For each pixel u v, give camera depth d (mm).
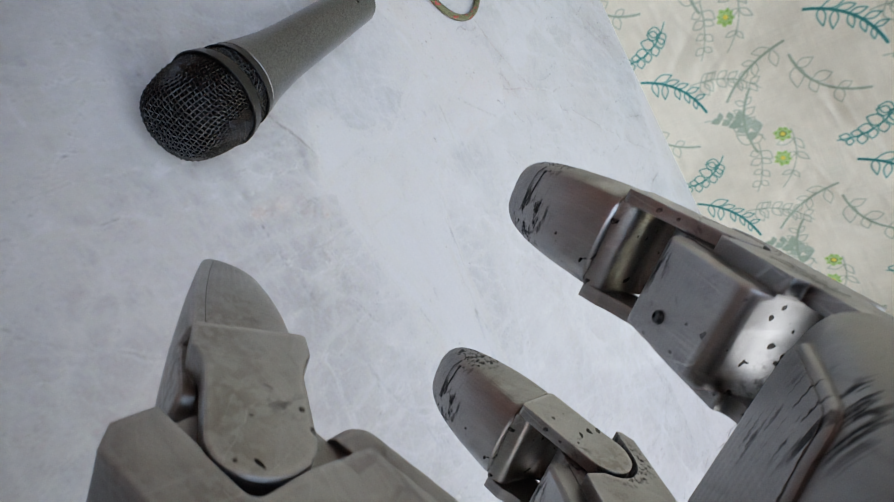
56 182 240
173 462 50
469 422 149
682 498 561
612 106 643
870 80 595
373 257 352
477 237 427
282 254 308
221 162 295
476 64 474
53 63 249
